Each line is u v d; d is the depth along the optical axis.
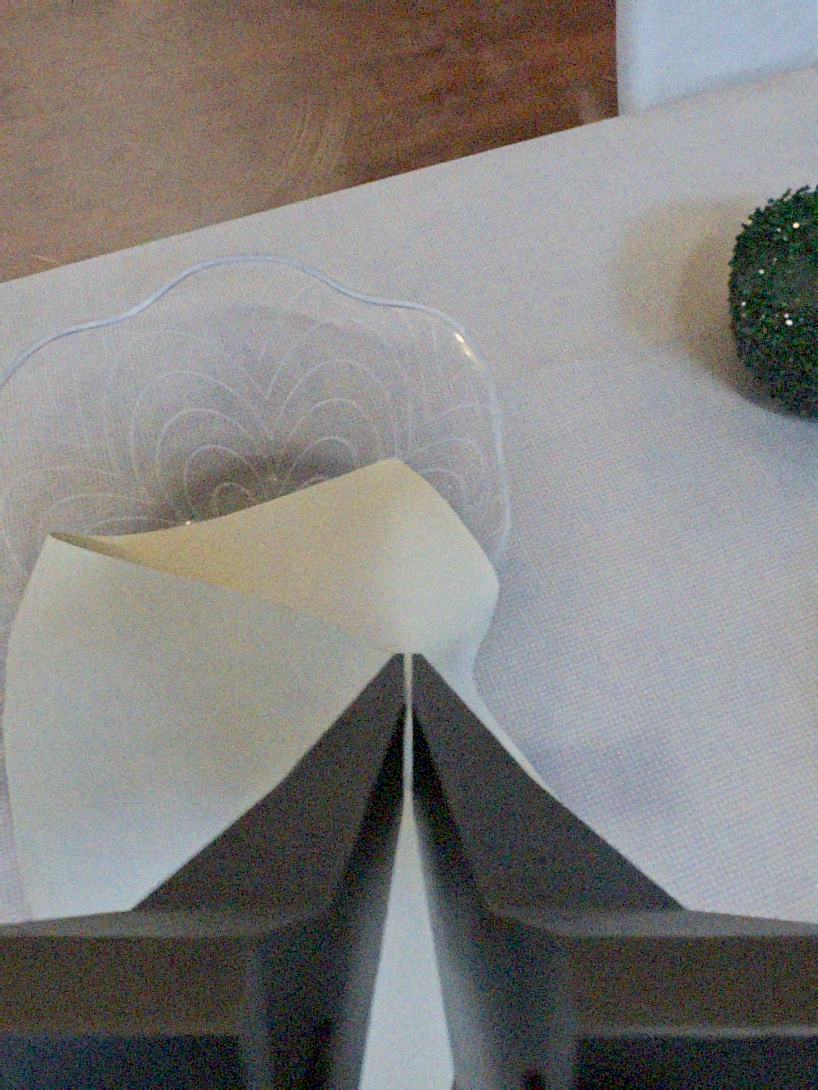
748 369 0.258
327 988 0.071
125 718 0.156
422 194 0.317
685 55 0.450
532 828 0.081
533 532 0.247
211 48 1.618
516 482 0.255
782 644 0.228
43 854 0.159
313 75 1.565
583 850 0.077
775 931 0.052
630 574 0.239
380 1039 0.147
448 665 0.176
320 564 0.181
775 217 0.252
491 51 1.580
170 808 0.156
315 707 0.145
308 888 0.072
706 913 0.065
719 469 0.255
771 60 0.486
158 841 0.156
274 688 0.149
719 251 0.298
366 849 0.087
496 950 0.067
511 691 0.224
